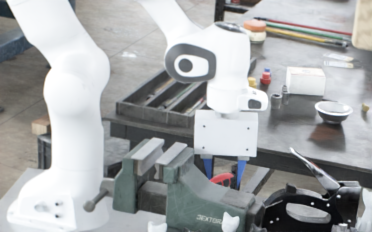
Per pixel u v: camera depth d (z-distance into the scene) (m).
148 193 2.042
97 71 2.031
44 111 5.069
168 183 2.002
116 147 3.668
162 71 2.932
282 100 2.883
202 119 2.080
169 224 2.042
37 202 2.129
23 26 1.976
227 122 2.087
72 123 2.028
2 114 4.966
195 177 2.036
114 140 3.728
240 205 1.996
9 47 4.989
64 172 2.109
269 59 3.284
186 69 2.008
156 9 2.070
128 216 2.245
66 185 2.120
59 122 2.038
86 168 2.110
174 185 1.999
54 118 2.040
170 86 2.819
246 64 2.038
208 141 2.103
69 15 1.987
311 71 3.013
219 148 2.112
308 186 4.581
